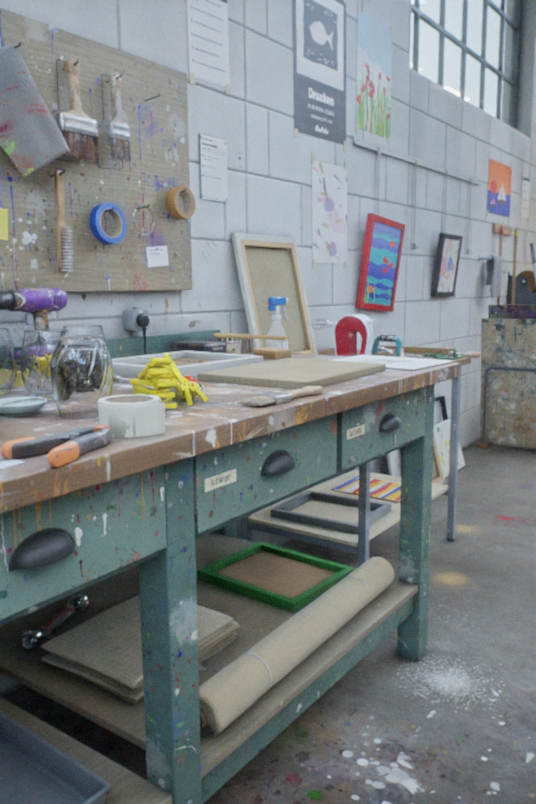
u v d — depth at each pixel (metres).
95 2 1.939
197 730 1.224
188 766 1.212
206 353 2.023
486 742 1.684
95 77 1.918
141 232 2.105
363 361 1.961
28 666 1.601
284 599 1.867
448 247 4.019
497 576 2.641
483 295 4.736
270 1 2.574
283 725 1.498
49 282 1.854
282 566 2.133
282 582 2.018
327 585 1.964
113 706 1.444
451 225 4.171
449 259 4.067
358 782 1.553
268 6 2.567
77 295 1.974
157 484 1.084
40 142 1.704
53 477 0.859
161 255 2.181
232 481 1.239
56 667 1.595
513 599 2.447
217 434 1.112
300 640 1.568
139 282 2.116
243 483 1.267
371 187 3.324
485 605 2.403
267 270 2.647
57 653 1.573
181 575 1.154
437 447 3.890
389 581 1.955
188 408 1.265
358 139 3.176
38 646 1.690
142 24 2.084
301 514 2.553
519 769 1.589
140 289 2.122
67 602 1.865
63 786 1.207
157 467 1.081
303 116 2.808
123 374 1.748
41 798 1.180
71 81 1.800
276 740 1.699
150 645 1.175
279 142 2.694
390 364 1.885
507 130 4.845
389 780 1.557
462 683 1.934
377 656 2.080
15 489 0.816
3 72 1.659
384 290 3.456
